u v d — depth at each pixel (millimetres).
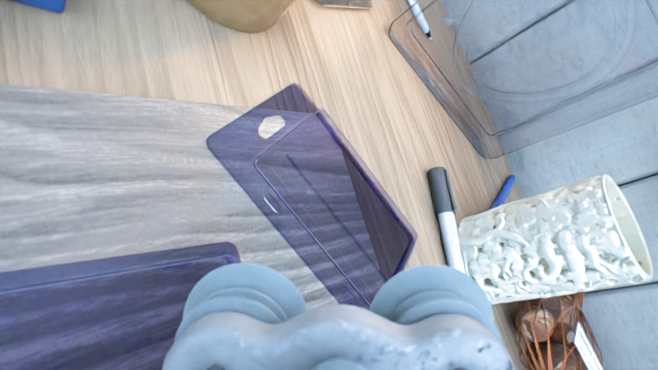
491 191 451
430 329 76
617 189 317
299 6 318
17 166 149
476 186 428
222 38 247
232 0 233
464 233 353
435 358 73
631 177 450
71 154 163
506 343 353
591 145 475
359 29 373
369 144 316
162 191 184
